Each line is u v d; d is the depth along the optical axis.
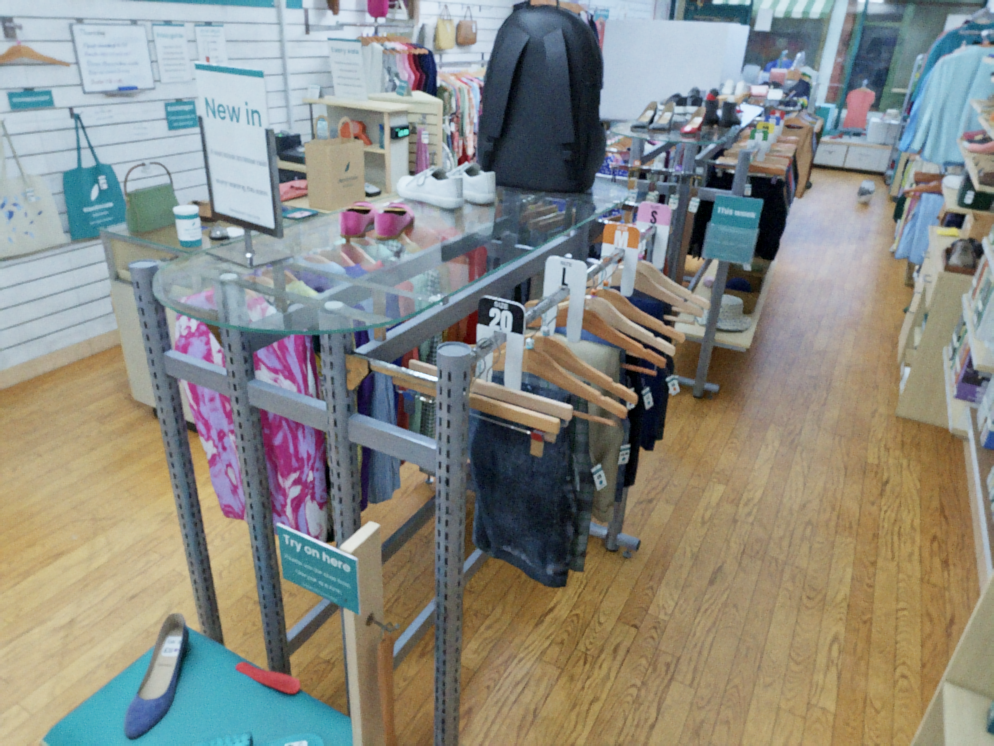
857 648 2.304
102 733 1.422
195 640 1.643
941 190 5.041
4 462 3.012
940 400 3.606
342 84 3.830
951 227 4.485
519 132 2.069
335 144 3.539
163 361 1.544
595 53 1.970
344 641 1.592
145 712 1.444
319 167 3.348
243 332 1.390
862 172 10.390
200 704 1.494
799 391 3.947
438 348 1.161
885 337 4.718
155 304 1.488
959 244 3.487
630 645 2.273
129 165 3.872
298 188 3.638
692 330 3.787
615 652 2.245
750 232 3.299
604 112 8.229
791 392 3.931
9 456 3.052
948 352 3.344
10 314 3.513
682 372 4.098
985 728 1.506
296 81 4.782
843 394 3.938
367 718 1.319
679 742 1.972
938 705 1.645
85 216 3.674
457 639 1.478
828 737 2.007
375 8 5.094
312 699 1.521
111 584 2.410
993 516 2.006
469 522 2.792
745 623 2.380
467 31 6.272
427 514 2.346
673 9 11.447
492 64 2.034
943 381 3.566
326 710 1.496
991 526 1.971
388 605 2.380
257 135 1.303
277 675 1.563
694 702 2.091
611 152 3.511
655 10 10.844
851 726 2.042
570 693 2.100
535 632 2.304
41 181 3.443
